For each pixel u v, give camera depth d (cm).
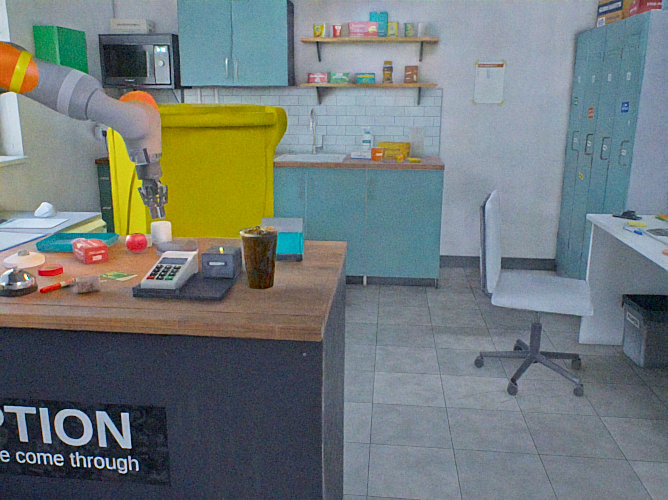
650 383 297.5
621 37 354.9
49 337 131.9
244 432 132.8
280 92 472.1
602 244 329.5
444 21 448.3
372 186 419.6
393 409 271.3
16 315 126.6
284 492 135.5
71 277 151.5
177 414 133.4
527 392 287.6
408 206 424.4
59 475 140.6
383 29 446.8
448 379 300.1
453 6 445.1
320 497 134.9
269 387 129.5
